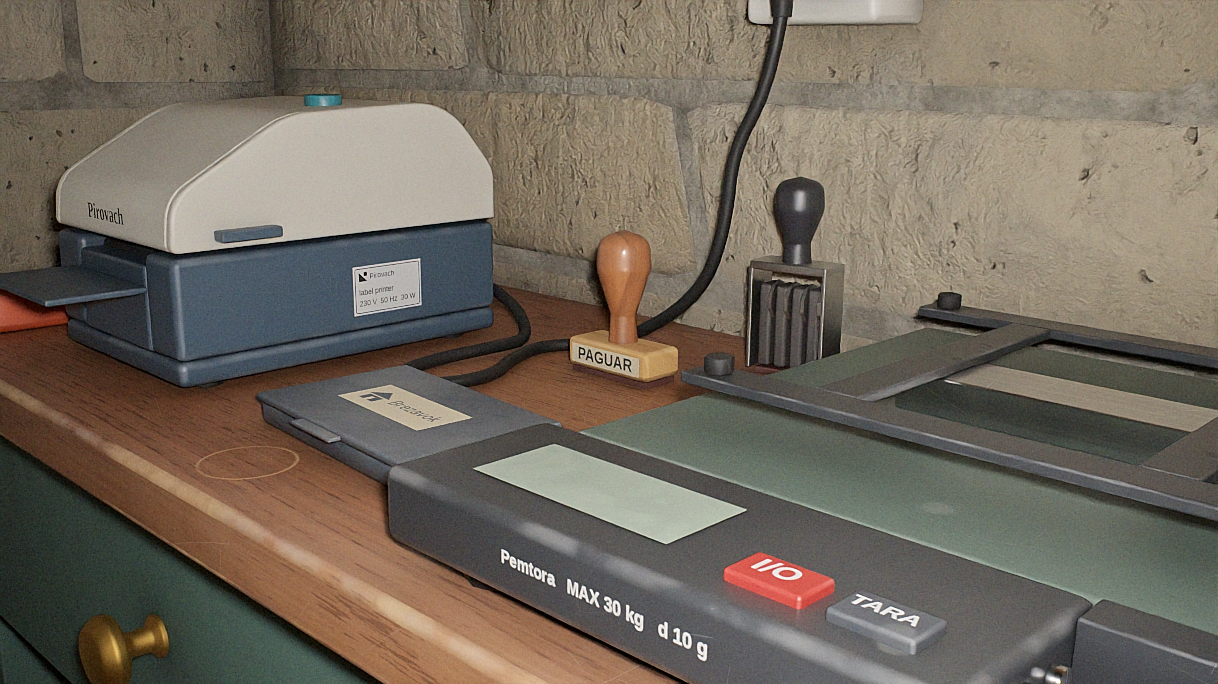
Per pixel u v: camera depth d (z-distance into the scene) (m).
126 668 0.499
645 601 0.272
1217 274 0.462
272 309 0.539
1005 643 0.240
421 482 0.331
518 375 0.559
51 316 0.644
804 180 0.537
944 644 0.240
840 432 0.381
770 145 0.605
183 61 0.885
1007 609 0.255
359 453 0.423
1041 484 0.336
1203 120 0.458
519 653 0.299
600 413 0.501
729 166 0.545
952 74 0.529
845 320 0.593
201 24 0.889
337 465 0.434
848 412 0.342
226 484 0.414
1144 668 0.243
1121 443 0.354
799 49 0.585
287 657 0.439
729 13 0.611
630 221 0.685
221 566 0.397
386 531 0.375
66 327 0.647
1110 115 0.484
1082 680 0.253
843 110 0.573
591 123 0.695
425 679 0.317
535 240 0.747
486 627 0.313
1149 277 0.481
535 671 0.290
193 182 0.502
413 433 0.431
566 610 0.293
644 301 0.689
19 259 0.825
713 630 0.258
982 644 0.240
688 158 0.649
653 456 0.359
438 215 0.597
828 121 0.578
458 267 0.612
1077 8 0.485
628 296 0.542
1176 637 0.243
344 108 0.549
